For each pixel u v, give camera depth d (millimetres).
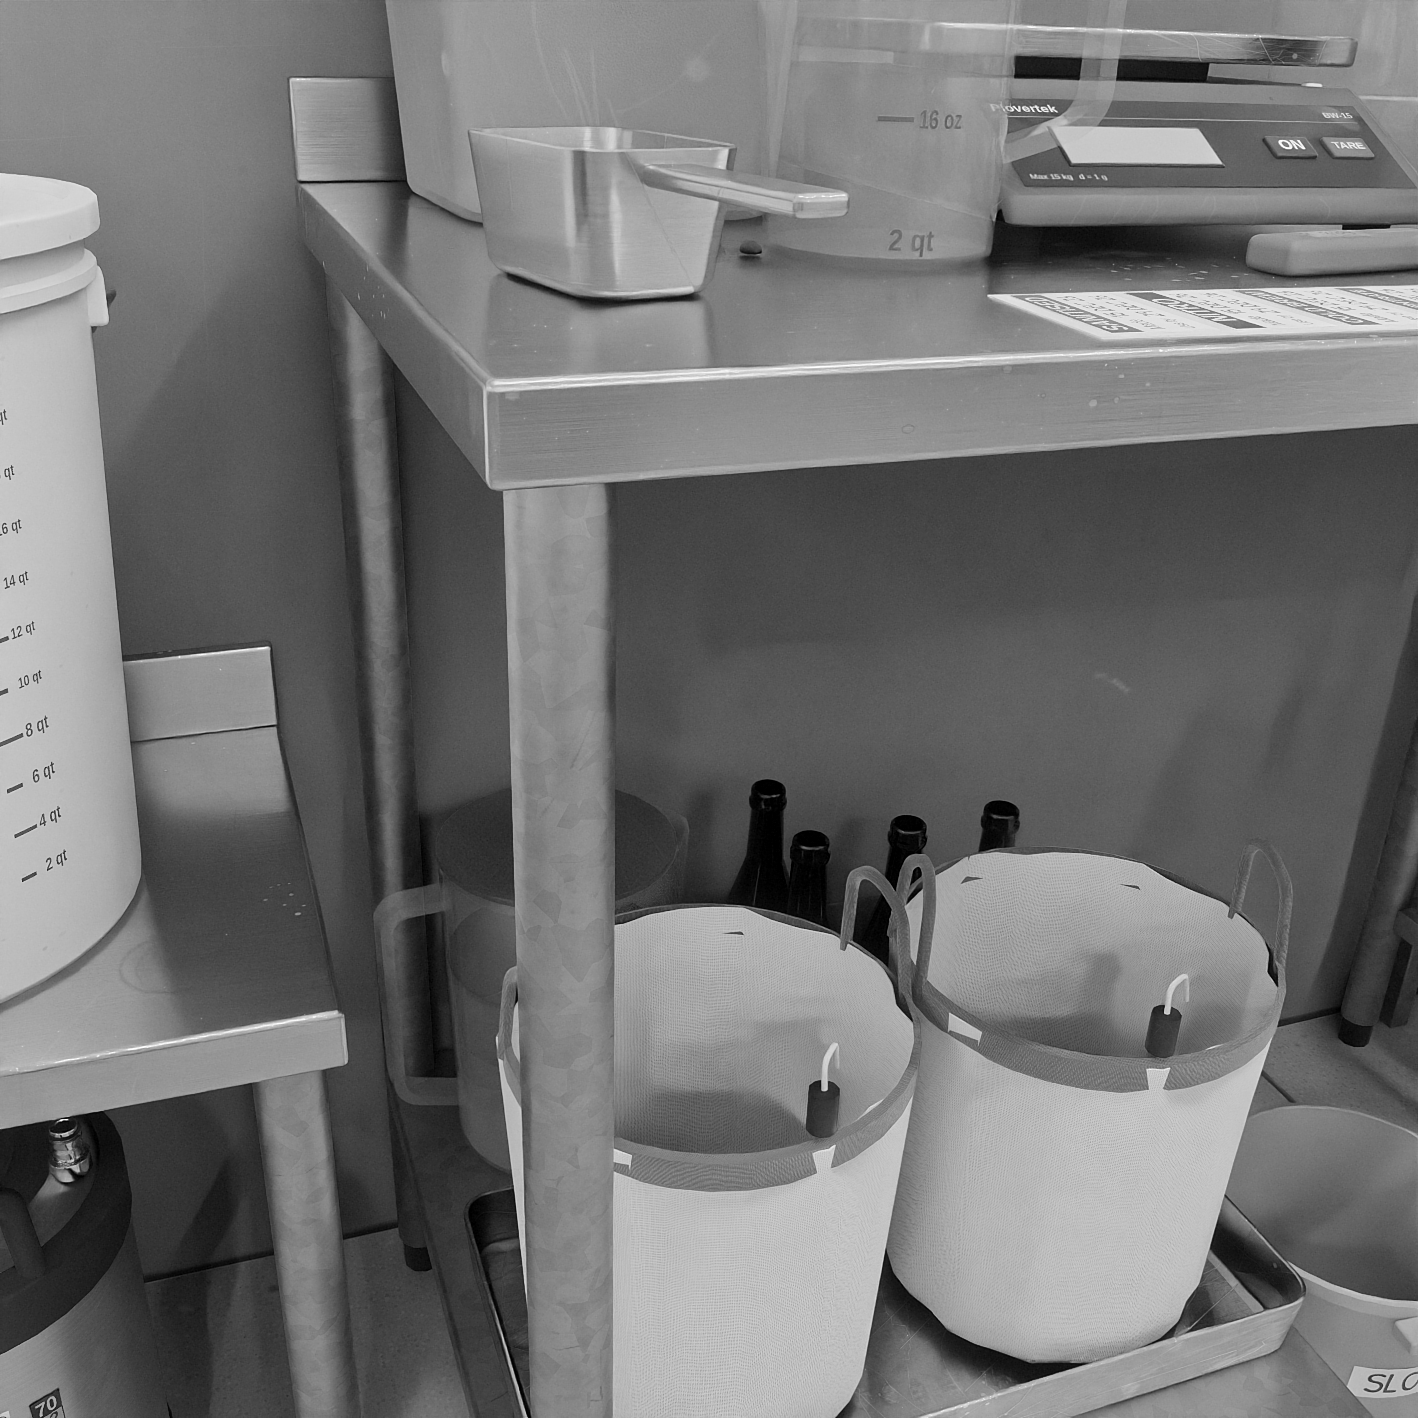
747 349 482
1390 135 1138
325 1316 836
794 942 907
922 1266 927
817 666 1184
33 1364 848
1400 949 1542
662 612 1118
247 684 1013
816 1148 724
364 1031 1183
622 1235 749
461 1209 1030
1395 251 680
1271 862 870
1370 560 1337
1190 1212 866
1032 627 1240
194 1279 1219
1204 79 842
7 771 699
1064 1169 830
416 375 549
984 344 501
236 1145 1187
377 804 1043
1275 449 1249
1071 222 701
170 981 761
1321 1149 1138
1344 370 536
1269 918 1491
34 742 709
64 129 856
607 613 495
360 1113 1214
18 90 840
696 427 461
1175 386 514
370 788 1040
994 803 1305
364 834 1111
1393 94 1145
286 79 884
